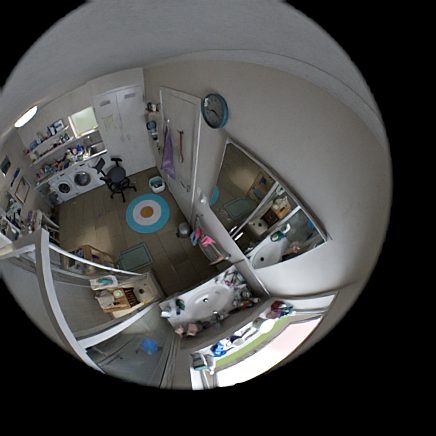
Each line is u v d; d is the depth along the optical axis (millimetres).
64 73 243
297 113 300
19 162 1087
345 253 160
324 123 216
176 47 397
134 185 2920
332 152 223
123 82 1614
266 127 456
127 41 206
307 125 283
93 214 2348
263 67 310
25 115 347
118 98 1778
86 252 1149
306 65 141
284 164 441
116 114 1972
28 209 1252
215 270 1768
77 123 2138
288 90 283
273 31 73
